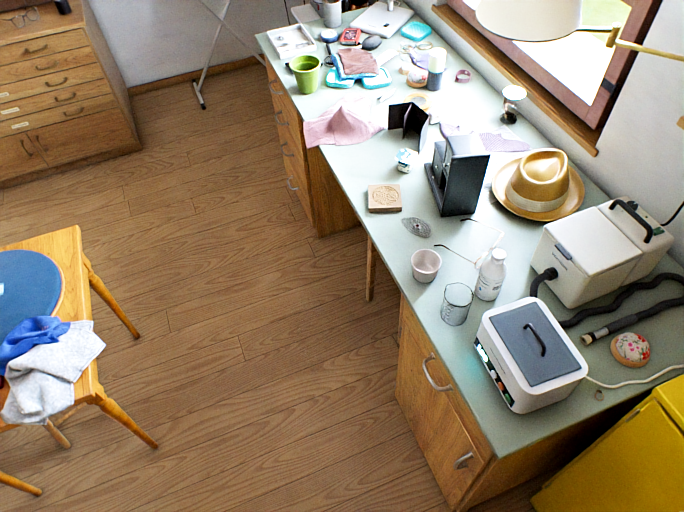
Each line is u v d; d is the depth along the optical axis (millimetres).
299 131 2056
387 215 1486
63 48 2487
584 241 1183
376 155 1653
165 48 3362
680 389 917
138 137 3211
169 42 3343
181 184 2919
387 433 1972
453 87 1866
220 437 1996
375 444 1948
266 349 2227
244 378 2147
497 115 1751
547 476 1846
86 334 1507
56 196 2909
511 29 1040
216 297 2414
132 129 2973
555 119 1602
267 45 2119
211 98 3437
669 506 997
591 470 1233
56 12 2492
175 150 3112
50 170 3001
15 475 1944
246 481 1888
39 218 2805
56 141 2829
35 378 1373
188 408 2077
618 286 1260
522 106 1758
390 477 1871
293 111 2023
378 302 2350
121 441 2006
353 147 1684
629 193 1429
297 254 2552
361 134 1698
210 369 2181
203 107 3345
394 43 2078
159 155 3090
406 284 1330
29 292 1568
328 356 2191
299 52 2053
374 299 2361
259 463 1926
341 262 2507
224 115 3310
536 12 1005
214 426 2024
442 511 1792
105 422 2057
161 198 2855
